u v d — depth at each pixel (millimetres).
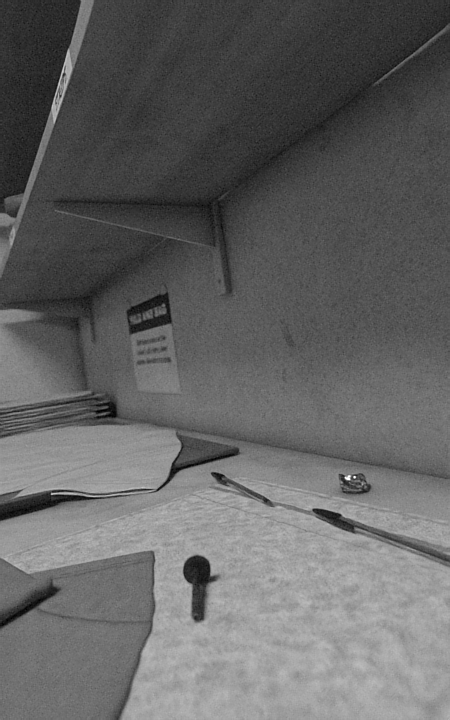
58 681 223
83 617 273
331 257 550
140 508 484
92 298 1492
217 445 703
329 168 536
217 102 447
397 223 466
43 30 772
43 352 1644
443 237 425
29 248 854
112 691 208
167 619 263
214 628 248
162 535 391
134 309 1161
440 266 431
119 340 1301
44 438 1032
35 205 647
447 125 409
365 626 232
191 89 419
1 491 592
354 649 217
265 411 709
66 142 483
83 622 268
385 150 468
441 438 452
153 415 1136
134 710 200
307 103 473
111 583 311
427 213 436
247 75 410
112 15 320
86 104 419
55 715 204
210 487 510
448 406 441
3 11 734
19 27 763
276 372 672
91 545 390
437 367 446
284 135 539
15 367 1597
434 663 204
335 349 562
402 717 181
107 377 1452
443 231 424
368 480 471
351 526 339
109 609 278
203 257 821
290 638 231
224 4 324
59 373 1664
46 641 255
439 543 308
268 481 515
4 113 983
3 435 1227
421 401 466
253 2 327
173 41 353
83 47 346
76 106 420
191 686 208
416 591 256
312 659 214
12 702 217
